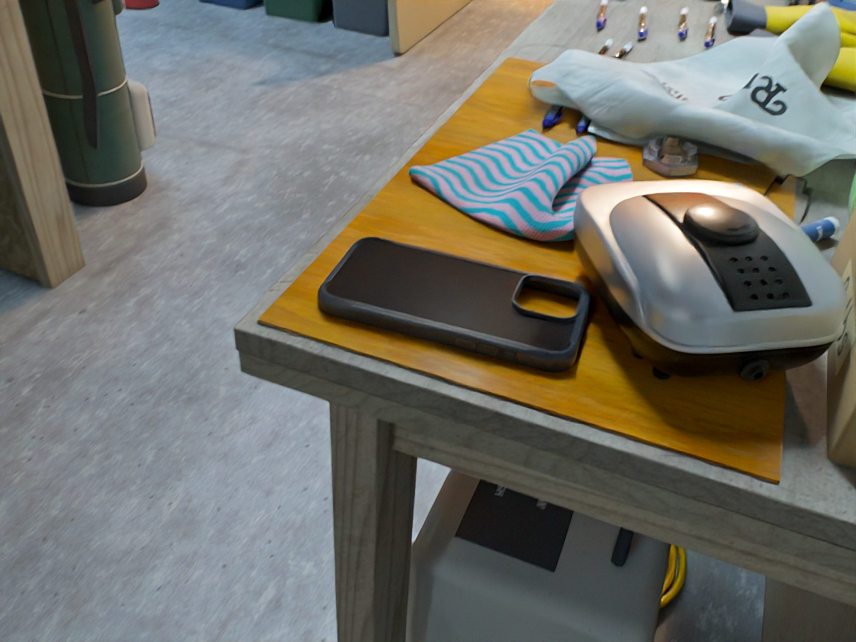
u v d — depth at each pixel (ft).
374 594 2.182
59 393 5.598
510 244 1.901
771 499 1.330
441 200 2.052
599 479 1.457
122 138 7.397
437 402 1.506
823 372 1.594
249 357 1.644
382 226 1.936
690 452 1.390
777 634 4.028
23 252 6.420
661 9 3.538
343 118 9.515
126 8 12.304
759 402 1.502
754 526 1.378
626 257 1.508
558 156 2.109
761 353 1.429
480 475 1.854
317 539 4.741
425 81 10.583
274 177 8.264
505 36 12.213
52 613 4.273
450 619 2.658
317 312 1.652
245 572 4.537
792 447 1.424
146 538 4.683
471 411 1.484
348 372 1.554
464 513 2.680
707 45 3.093
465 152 2.280
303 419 5.522
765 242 1.486
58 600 4.336
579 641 2.449
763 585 4.645
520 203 1.938
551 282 1.714
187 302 6.506
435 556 2.554
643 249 1.492
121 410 5.499
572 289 1.704
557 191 1.987
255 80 10.310
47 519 4.752
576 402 1.477
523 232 1.906
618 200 1.694
